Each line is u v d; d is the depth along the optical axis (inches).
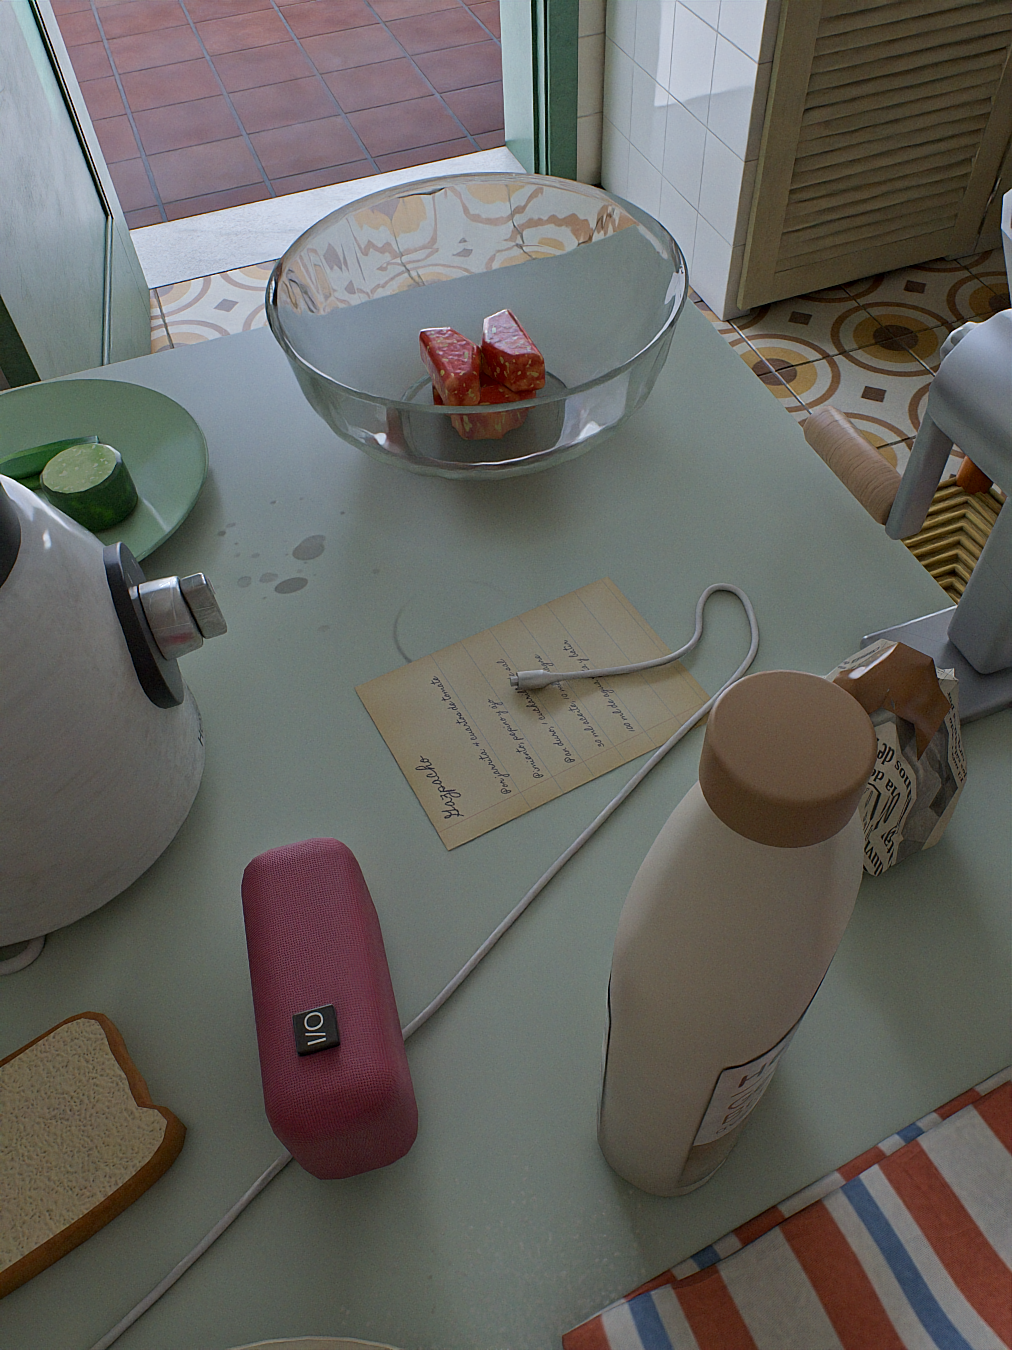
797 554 22.00
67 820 15.56
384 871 17.91
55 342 52.47
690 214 76.54
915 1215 13.97
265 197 91.34
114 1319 14.01
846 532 22.33
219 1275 14.28
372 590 21.92
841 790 7.82
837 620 20.85
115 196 75.53
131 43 112.94
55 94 64.18
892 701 14.75
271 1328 13.87
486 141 95.76
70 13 119.02
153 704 16.64
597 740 19.33
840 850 9.04
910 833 16.31
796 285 75.89
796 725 8.19
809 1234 13.81
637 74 77.65
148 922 17.53
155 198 92.24
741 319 77.17
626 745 19.23
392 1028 14.02
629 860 17.83
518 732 19.52
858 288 78.89
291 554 22.68
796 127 66.19
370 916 15.14
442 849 18.12
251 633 21.35
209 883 17.92
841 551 22.00
